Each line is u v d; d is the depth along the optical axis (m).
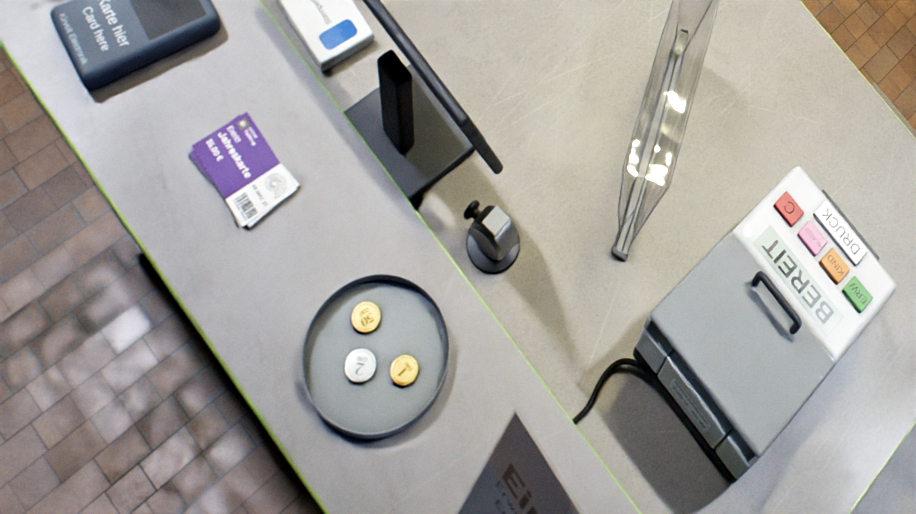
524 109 1.226
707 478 1.119
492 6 1.268
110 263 1.893
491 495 0.808
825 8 2.635
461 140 1.174
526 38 1.265
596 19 1.306
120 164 0.918
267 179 0.945
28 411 1.763
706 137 1.287
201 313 0.890
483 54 1.238
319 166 0.971
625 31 1.312
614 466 1.094
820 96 1.364
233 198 0.929
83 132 0.919
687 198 1.245
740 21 1.372
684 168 1.260
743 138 1.302
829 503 1.150
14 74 1.973
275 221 0.939
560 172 1.208
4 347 1.790
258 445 1.849
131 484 1.767
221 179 0.932
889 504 1.369
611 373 1.133
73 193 1.921
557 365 1.118
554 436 0.939
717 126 1.298
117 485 1.760
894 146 1.368
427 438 0.905
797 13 1.406
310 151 0.974
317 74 1.166
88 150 0.914
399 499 0.879
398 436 0.899
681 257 1.212
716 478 1.122
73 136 0.915
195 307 0.890
